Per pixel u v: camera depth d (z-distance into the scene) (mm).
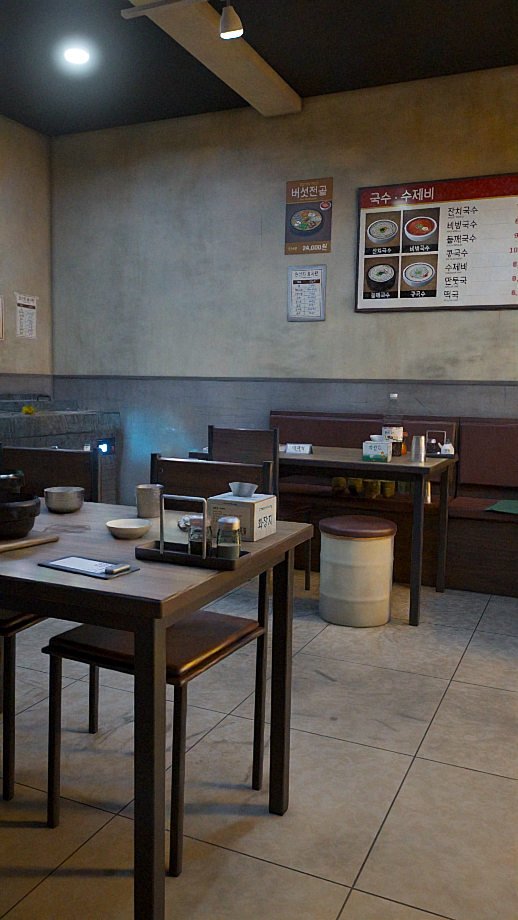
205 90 4227
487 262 3936
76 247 5073
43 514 1797
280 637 1720
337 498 3974
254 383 4591
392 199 4119
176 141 4681
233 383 4653
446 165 4004
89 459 2111
